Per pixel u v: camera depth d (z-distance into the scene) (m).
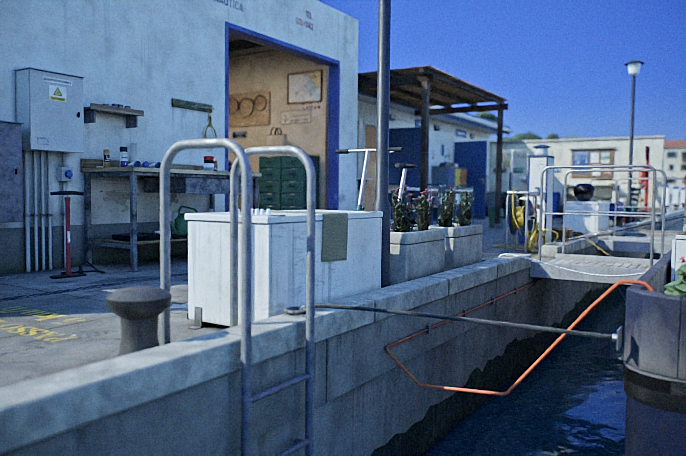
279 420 2.509
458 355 4.233
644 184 15.872
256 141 10.034
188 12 6.254
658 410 2.255
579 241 7.354
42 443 1.634
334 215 3.153
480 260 4.985
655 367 2.279
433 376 3.881
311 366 2.540
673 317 2.221
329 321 2.770
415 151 12.623
